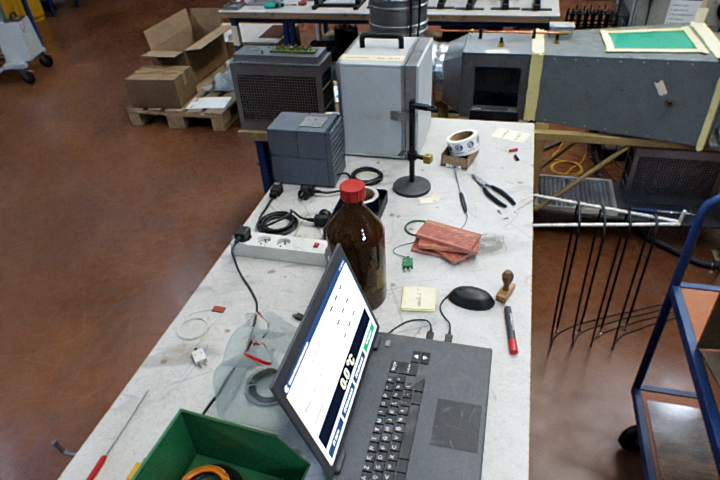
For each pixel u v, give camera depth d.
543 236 2.874
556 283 2.578
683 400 1.786
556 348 2.262
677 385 2.085
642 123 2.362
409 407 1.033
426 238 1.426
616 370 2.156
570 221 2.968
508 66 2.435
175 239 3.028
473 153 1.794
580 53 2.340
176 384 1.134
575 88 2.391
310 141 1.645
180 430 0.935
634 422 1.968
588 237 2.847
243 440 0.917
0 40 5.048
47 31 6.680
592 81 2.347
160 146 3.971
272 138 1.672
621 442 1.841
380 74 1.693
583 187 2.945
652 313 2.392
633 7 2.930
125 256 2.926
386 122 1.783
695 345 1.383
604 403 2.038
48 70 5.486
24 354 2.393
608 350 2.239
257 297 1.335
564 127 3.874
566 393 2.083
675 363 2.169
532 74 2.425
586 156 3.527
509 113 2.543
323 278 0.991
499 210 1.580
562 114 2.477
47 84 5.157
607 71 2.302
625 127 2.400
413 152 1.624
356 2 3.467
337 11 3.436
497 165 1.788
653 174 2.707
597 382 2.116
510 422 1.021
